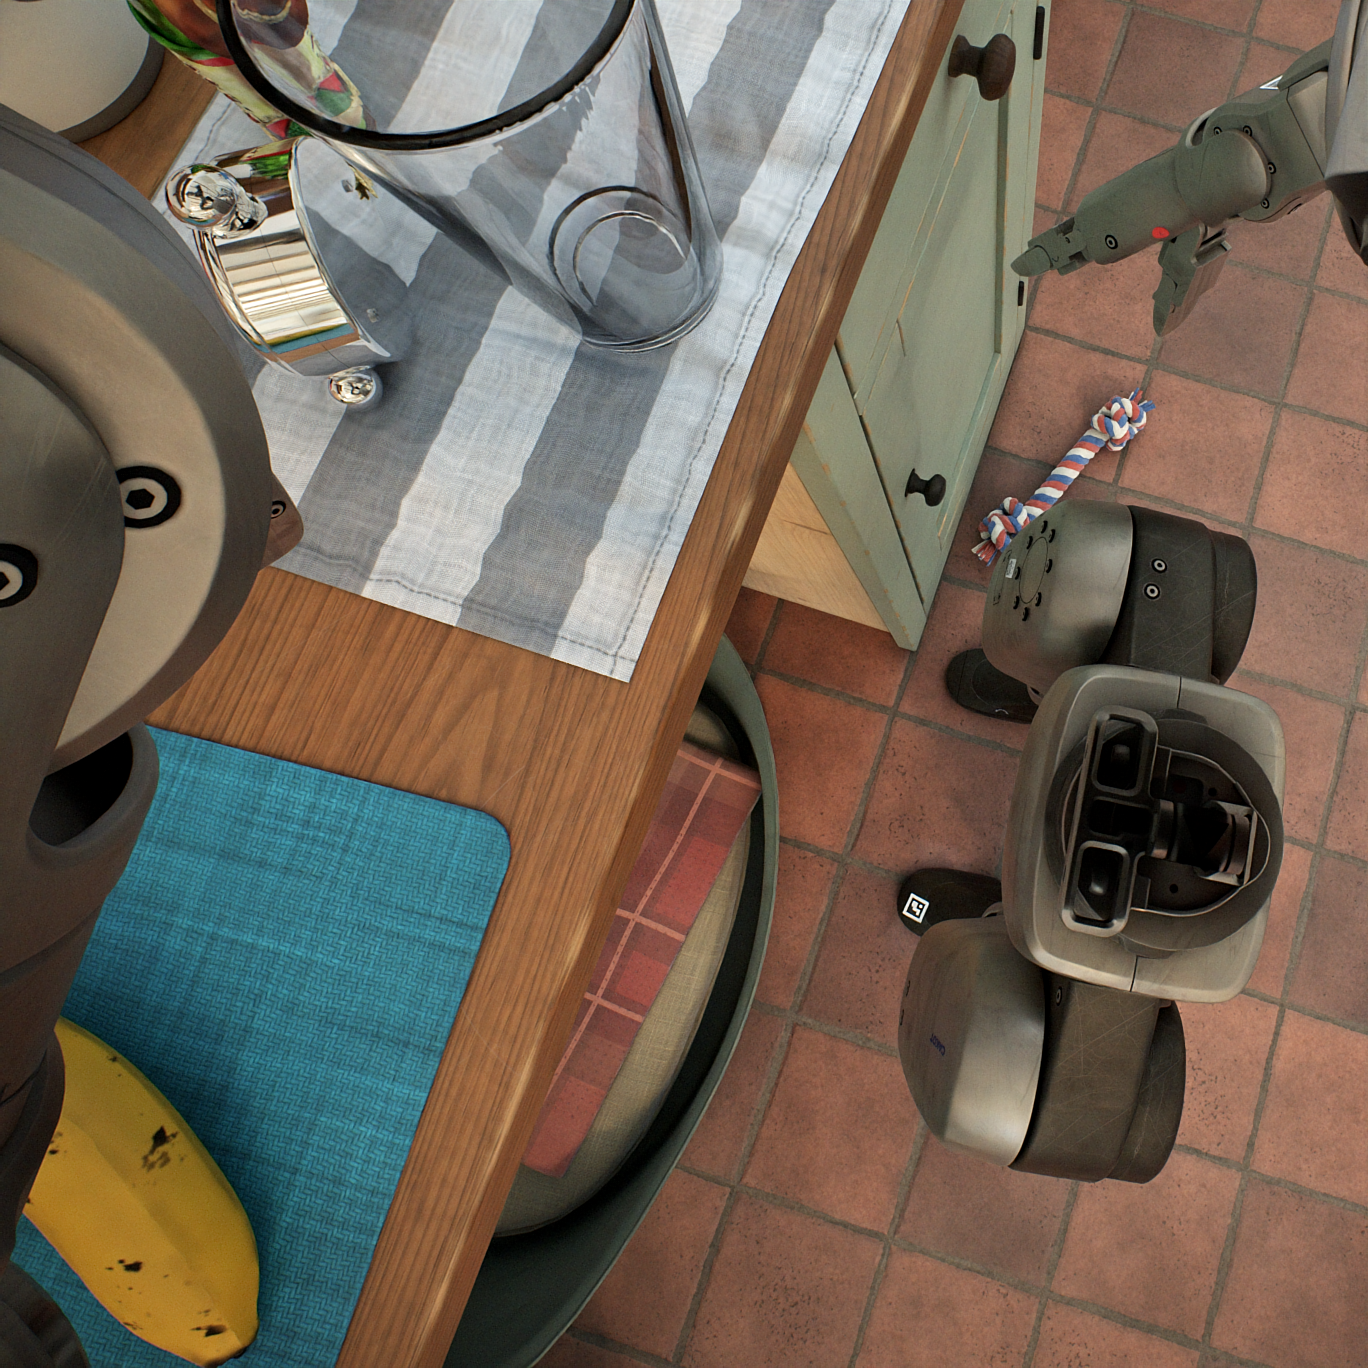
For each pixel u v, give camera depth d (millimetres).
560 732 346
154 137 396
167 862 332
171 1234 282
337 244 330
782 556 956
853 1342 1077
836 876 1187
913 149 527
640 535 362
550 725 347
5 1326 136
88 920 109
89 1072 292
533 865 336
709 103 404
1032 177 996
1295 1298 1096
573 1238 1036
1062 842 440
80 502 85
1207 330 1362
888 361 618
